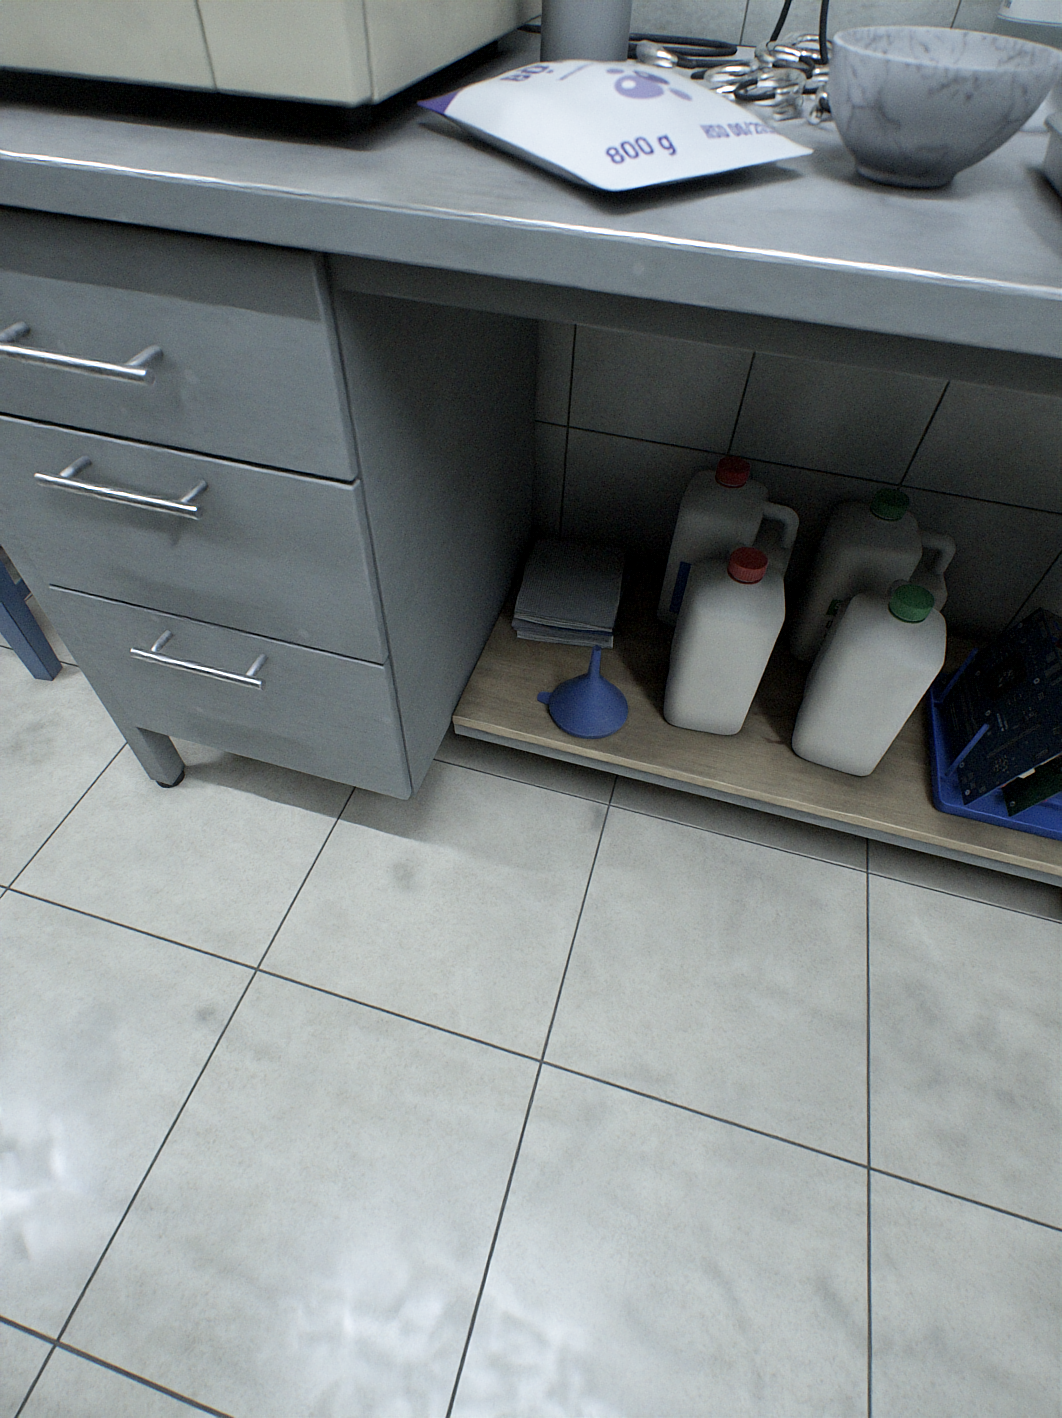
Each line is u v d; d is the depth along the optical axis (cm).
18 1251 79.7
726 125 45.6
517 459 109.7
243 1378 73.7
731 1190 85.0
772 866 112.0
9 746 122.6
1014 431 98.0
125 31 47.5
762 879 110.5
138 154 47.7
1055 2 61.1
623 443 115.3
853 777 101.8
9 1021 94.8
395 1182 84.7
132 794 117.2
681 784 104.2
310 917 104.9
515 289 47.0
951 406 98.0
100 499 70.9
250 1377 73.8
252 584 73.8
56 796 116.6
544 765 123.0
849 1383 74.7
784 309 41.1
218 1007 96.6
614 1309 77.9
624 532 127.3
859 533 99.2
